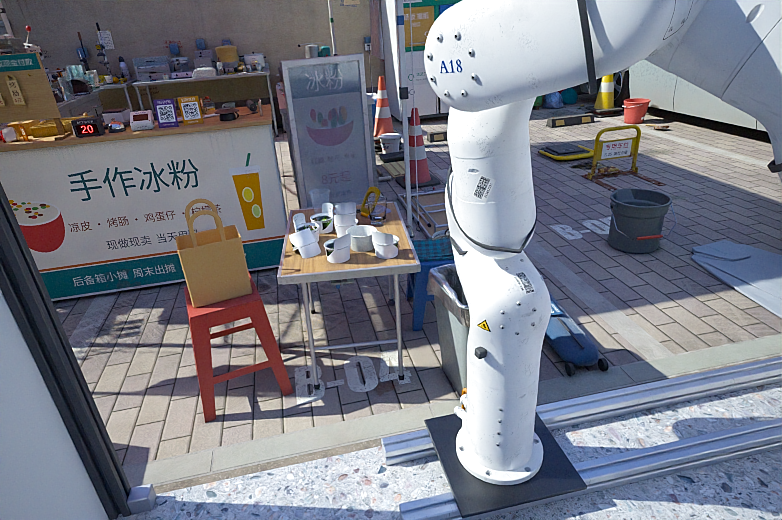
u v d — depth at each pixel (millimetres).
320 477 768
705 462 737
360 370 2153
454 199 589
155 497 753
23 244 558
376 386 2054
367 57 6947
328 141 2941
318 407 1967
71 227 2693
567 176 4299
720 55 327
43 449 590
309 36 6684
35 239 2682
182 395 2087
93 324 2644
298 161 2925
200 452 1802
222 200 2797
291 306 2671
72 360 629
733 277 2615
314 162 2966
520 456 694
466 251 674
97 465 689
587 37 314
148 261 2860
